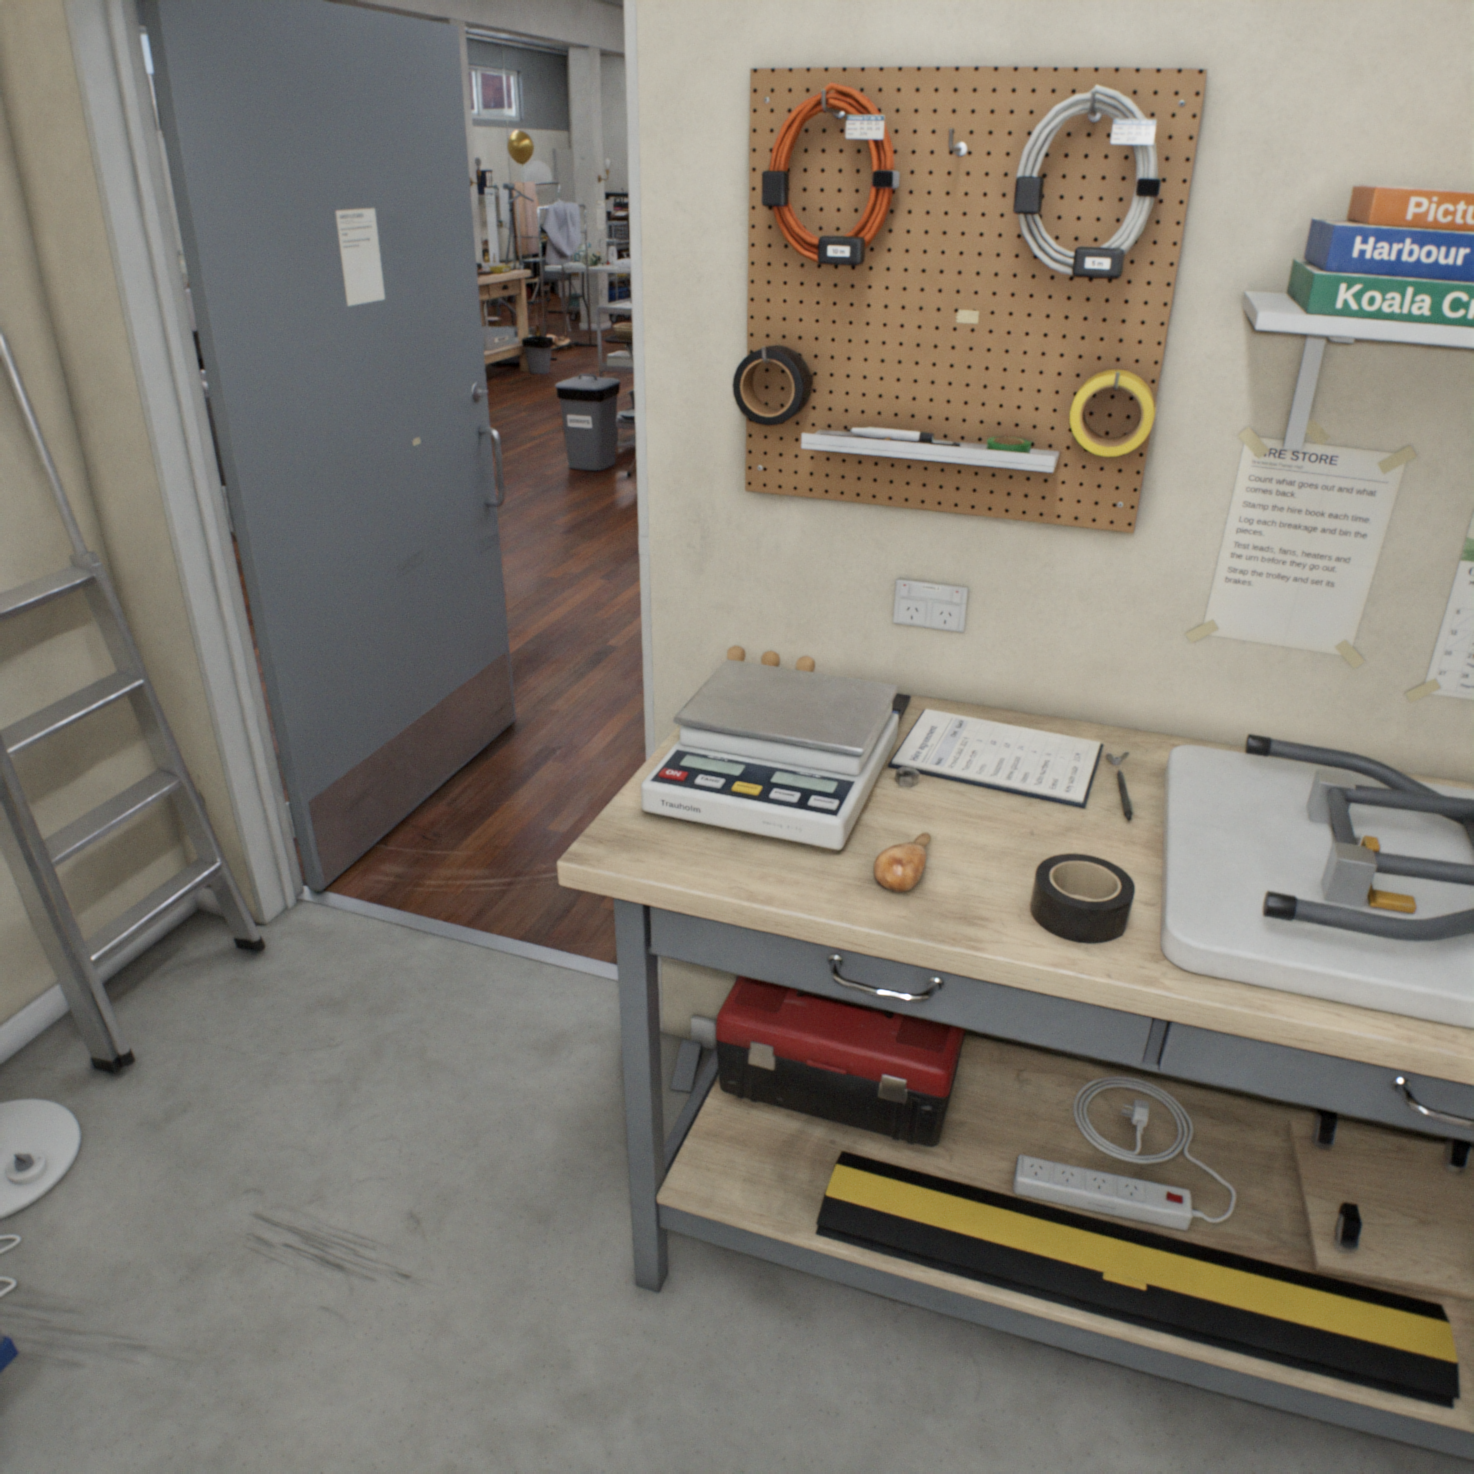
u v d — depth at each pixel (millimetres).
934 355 1577
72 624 2299
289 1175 2044
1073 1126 1857
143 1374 1683
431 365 2932
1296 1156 1773
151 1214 1955
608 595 4806
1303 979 1166
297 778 2679
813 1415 1654
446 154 2831
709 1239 1744
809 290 1596
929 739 1682
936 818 1499
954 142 1446
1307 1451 1591
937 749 1653
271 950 2636
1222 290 1435
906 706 1789
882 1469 1581
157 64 1970
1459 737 1578
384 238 2654
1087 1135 1831
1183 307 1460
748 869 1388
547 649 4275
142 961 2589
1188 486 1559
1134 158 1383
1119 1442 1612
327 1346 1740
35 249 2061
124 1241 1902
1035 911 1295
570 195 13459
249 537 2394
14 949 2284
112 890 2515
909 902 1329
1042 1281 1560
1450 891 1279
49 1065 2278
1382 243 1143
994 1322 1607
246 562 2428
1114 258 1364
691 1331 1779
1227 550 1576
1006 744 1669
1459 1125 1143
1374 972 1148
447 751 3328
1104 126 1379
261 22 2158
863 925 1288
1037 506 1622
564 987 2535
